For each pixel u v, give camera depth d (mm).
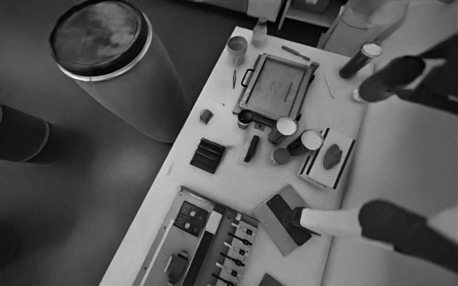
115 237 1299
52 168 1485
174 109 970
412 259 339
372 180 509
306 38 1722
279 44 796
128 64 591
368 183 518
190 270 476
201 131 696
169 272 538
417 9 627
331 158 538
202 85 1636
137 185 1401
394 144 487
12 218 1384
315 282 532
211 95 741
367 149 581
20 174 1487
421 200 366
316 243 561
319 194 603
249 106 655
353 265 456
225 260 526
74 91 1701
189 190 605
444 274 289
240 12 1788
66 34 616
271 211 587
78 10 648
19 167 1506
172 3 1971
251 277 545
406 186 408
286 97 670
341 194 599
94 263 1257
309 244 562
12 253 1299
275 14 1608
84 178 1444
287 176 627
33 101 1696
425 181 373
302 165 617
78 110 1636
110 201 1377
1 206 1417
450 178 334
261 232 580
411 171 411
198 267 477
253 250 566
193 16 1895
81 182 1435
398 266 357
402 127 484
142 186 1397
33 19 2028
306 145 529
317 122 679
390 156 483
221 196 620
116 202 1372
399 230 197
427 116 428
